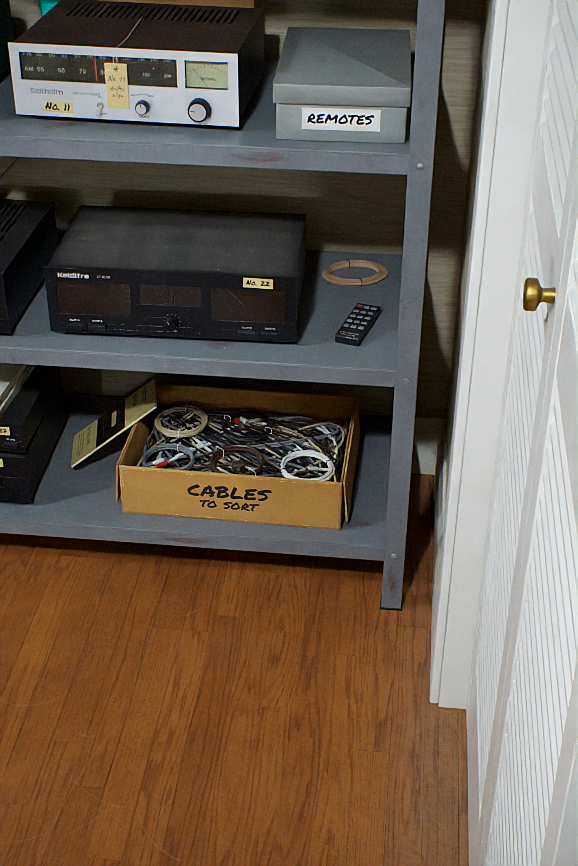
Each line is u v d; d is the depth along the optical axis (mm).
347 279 2359
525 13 1519
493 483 1880
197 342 2174
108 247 2184
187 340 2179
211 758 2079
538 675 1208
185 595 2420
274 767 2064
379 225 2466
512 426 1669
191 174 2449
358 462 2537
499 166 1629
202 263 2134
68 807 1993
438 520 2422
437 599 2122
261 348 2158
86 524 2360
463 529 1961
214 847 1931
